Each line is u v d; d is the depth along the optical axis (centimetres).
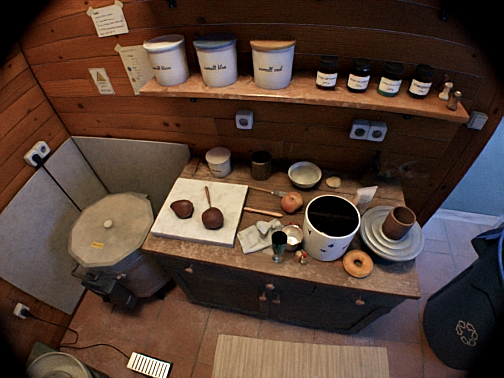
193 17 77.6
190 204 97.4
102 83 105.3
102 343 144.2
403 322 142.0
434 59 70.2
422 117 86.4
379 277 82.6
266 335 144.3
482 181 208.0
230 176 117.9
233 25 77.5
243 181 115.3
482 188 202.8
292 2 68.6
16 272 111.1
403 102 68.6
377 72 78.7
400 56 72.8
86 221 127.8
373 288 80.4
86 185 154.2
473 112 87.1
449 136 88.9
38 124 116.6
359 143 102.3
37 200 120.8
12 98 99.1
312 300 105.4
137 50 90.4
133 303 138.1
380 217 84.8
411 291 78.5
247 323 149.3
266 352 78.8
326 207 81.5
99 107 117.2
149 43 76.2
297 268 86.9
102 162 149.2
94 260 112.6
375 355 75.3
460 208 191.1
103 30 85.6
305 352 78.0
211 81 78.0
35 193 119.2
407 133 93.1
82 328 150.1
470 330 97.7
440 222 184.7
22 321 115.7
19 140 107.6
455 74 71.4
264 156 114.2
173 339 145.2
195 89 79.6
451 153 105.7
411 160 102.2
